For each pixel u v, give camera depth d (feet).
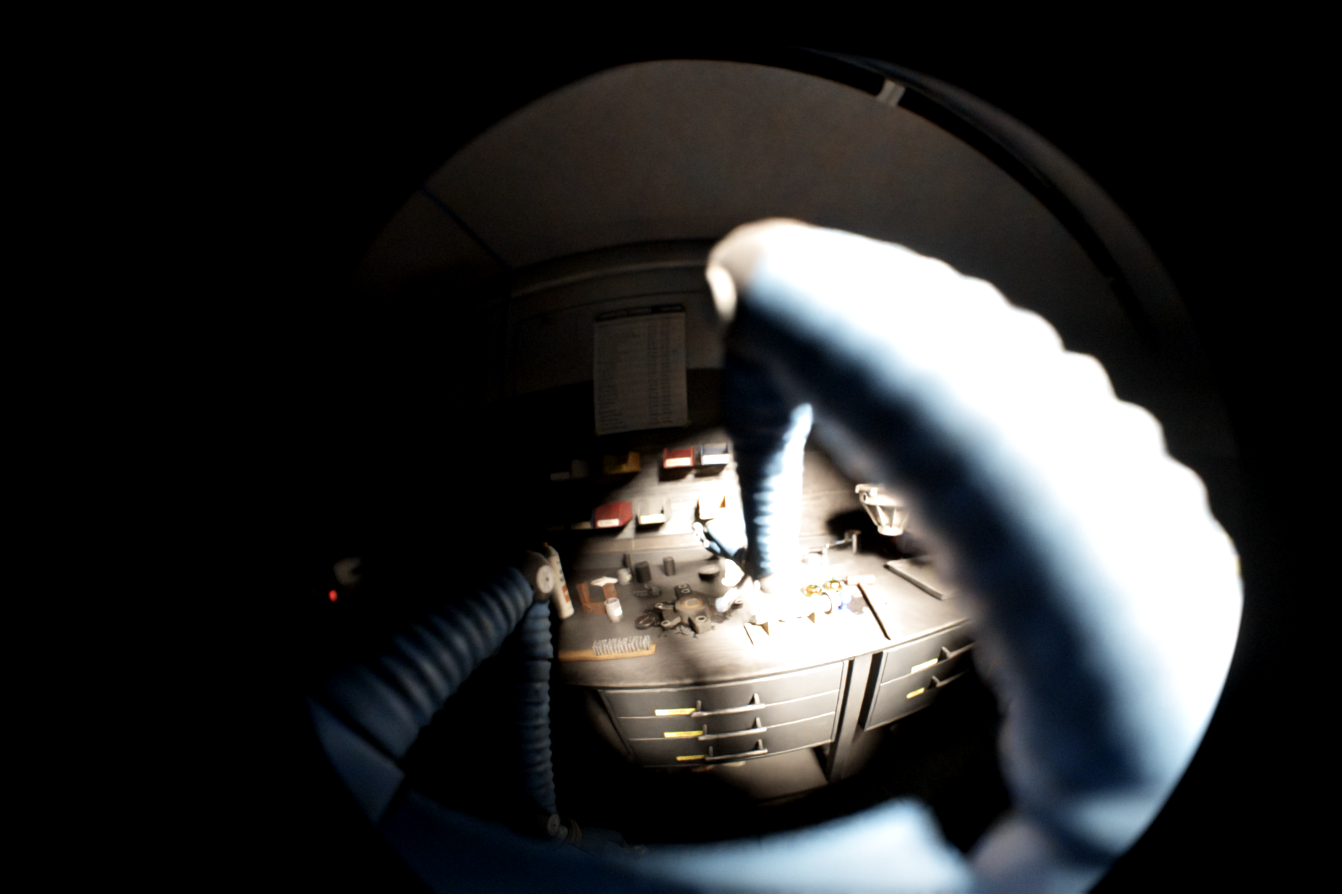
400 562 2.741
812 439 3.738
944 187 1.361
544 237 1.847
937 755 2.753
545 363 2.787
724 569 3.385
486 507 2.978
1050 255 1.620
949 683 2.193
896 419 0.260
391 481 2.404
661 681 1.458
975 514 0.214
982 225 1.713
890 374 0.239
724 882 0.205
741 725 1.772
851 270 0.249
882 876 0.190
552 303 2.549
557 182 1.144
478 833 0.167
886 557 3.461
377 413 2.014
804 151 1.276
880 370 0.242
